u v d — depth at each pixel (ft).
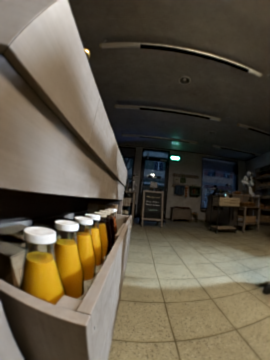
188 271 3.541
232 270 3.297
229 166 17.464
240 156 16.223
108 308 0.796
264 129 9.209
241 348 0.754
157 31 4.058
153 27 3.886
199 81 6.541
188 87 7.193
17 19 0.205
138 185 17.080
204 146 15.254
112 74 6.811
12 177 0.427
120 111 10.577
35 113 0.503
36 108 0.501
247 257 4.116
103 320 0.616
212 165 17.445
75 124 0.834
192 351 0.943
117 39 4.577
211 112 9.096
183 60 5.390
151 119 11.360
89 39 4.494
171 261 4.322
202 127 11.391
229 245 5.941
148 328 1.463
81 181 1.145
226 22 2.882
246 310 1.511
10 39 0.217
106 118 1.532
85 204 4.216
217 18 2.854
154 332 1.375
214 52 4.490
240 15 2.345
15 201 1.478
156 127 12.608
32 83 0.416
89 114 1.033
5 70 0.279
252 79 5.189
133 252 5.016
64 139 0.799
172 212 15.436
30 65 0.349
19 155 0.454
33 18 0.245
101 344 0.525
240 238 7.166
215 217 13.507
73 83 0.696
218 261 4.123
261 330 0.918
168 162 17.534
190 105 8.828
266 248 4.719
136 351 1.010
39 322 0.321
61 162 0.800
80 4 2.732
